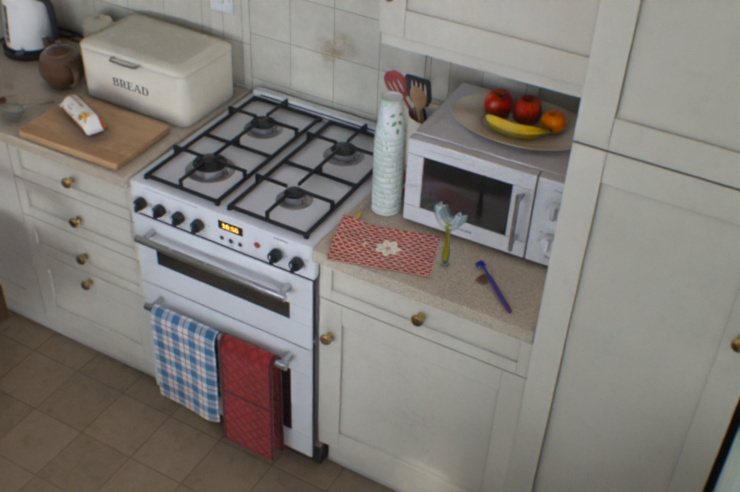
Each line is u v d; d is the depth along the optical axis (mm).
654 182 1804
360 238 2416
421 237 2434
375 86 2787
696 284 1885
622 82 1729
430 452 2647
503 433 2447
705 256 1842
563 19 2069
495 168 2256
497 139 2290
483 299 2250
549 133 2341
